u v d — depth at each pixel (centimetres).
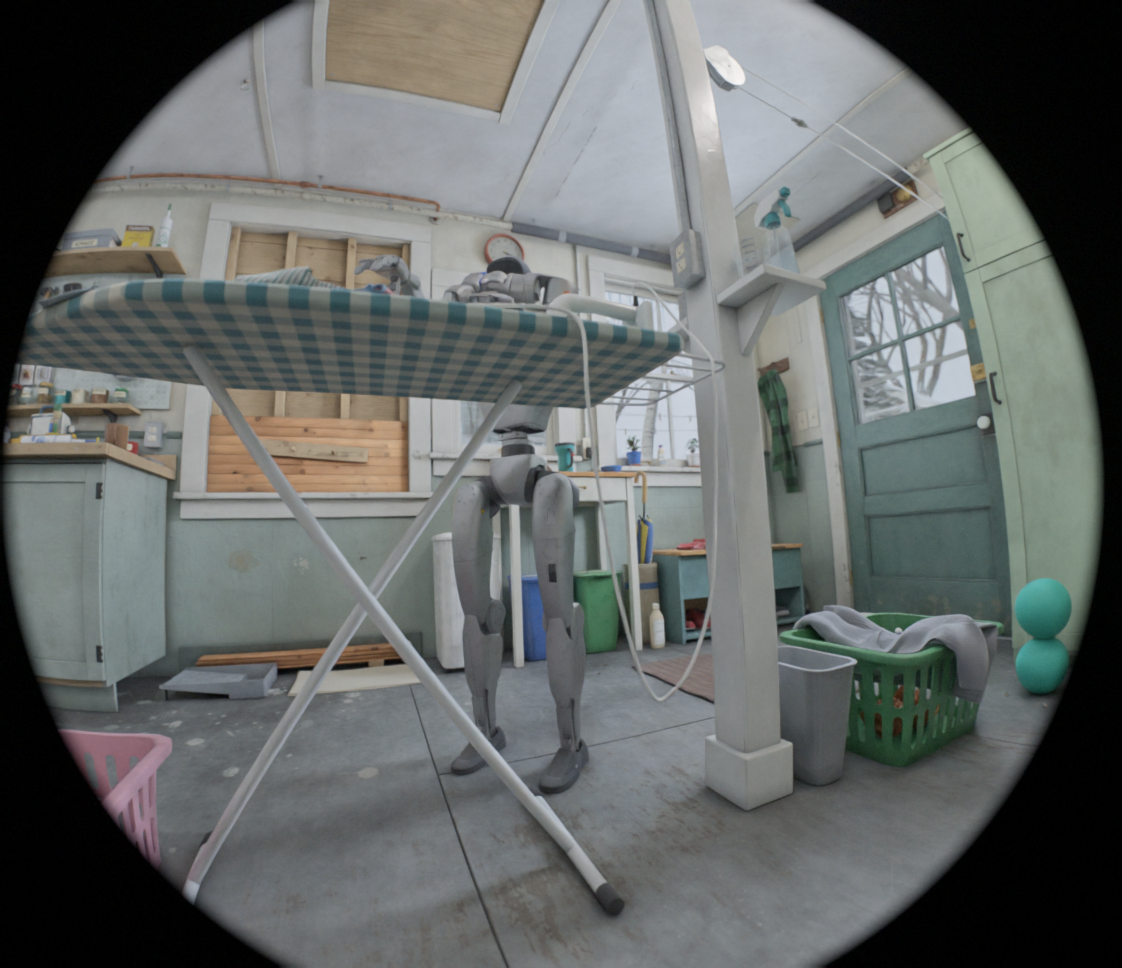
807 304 284.0
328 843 79.2
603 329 71.5
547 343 72.5
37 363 61.3
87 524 135.1
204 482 199.5
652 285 302.2
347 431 225.2
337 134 194.4
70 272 179.4
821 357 276.0
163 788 92.2
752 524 95.4
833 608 133.7
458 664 198.1
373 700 163.7
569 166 225.8
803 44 152.3
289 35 140.3
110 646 138.2
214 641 194.2
